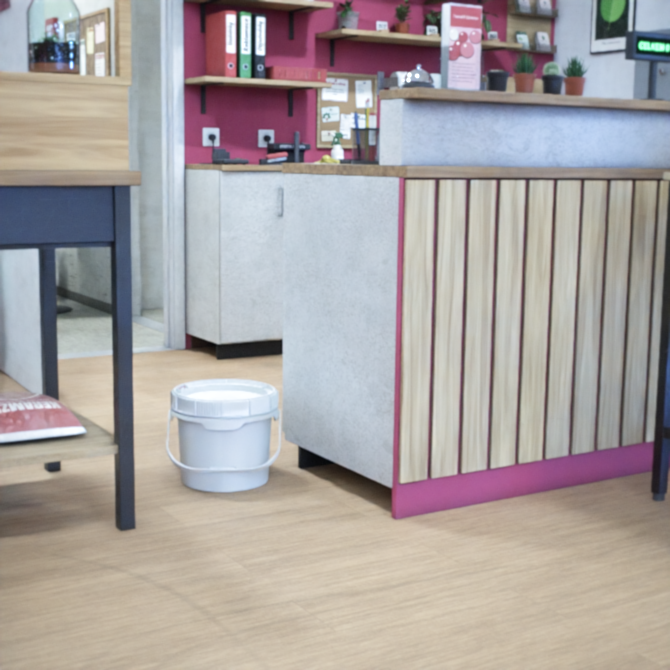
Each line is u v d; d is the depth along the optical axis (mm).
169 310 5470
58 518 2903
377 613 2324
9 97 2505
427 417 2923
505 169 2942
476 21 2843
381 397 2948
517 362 3059
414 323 2860
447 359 2931
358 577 2523
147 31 6640
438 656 2126
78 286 7147
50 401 2918
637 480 3321
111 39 6352
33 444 2777
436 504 2994
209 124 5398
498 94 2839
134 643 2164
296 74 5350
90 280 6939
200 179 5208
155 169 6785
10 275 4584
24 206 2582
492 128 2932
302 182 3229
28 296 4342
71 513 2945
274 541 2753
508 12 6225
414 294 2847
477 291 2952
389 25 5850
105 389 4514
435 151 2847
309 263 3226
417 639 2200
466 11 2823
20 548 2677
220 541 2747
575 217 3097
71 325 6198
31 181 2552
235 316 5156
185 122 5332
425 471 2944
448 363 2935
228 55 5147
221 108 5419
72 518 2905
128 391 2768
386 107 2837
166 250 5423
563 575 2551
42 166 2565
